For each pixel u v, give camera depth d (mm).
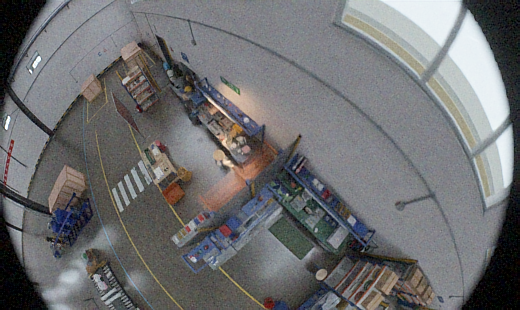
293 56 1575
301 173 3070
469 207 449
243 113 3641
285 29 1353
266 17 1373
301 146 2800
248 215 2780
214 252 3037
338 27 940
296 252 3693
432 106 674
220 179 4527
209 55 2978
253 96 2896
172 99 5817
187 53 3771
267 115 2996
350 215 2700
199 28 2431
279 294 3196
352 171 2084
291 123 2568
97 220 3749
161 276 3277
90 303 1864
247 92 2957
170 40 4012
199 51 3168
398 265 2190
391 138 1237
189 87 4230
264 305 2874
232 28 1882
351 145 1803
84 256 2546
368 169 1780
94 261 2823
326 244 3051
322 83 1552
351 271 2694
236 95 3405
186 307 2906
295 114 2324
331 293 2530
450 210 748
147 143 5017
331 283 3144
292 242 3811
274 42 1605
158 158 3922
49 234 2687
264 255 3687
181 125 5283
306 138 2518
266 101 2686
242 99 3324
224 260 2968
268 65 1994
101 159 4758
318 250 3687
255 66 2212
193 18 2280
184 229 2647
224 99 3761
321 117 1934
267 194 2934
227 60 2640
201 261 3581
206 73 3792
